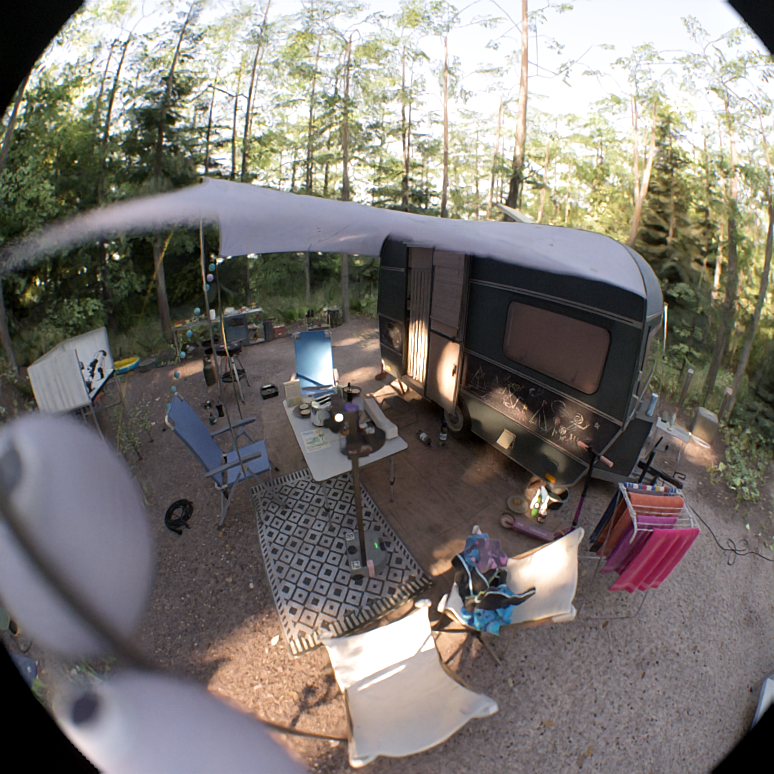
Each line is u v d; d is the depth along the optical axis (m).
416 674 1.011
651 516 1.301
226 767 0.052
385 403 4.297
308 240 2.645
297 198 1.367
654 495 1.334
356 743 0.488
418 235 0.322
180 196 0.392
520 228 1.722
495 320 2.566
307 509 2.406
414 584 1.823
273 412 3.875
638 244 7.659
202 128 6.146
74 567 0.086
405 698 0.849
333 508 2.456
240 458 1.885
